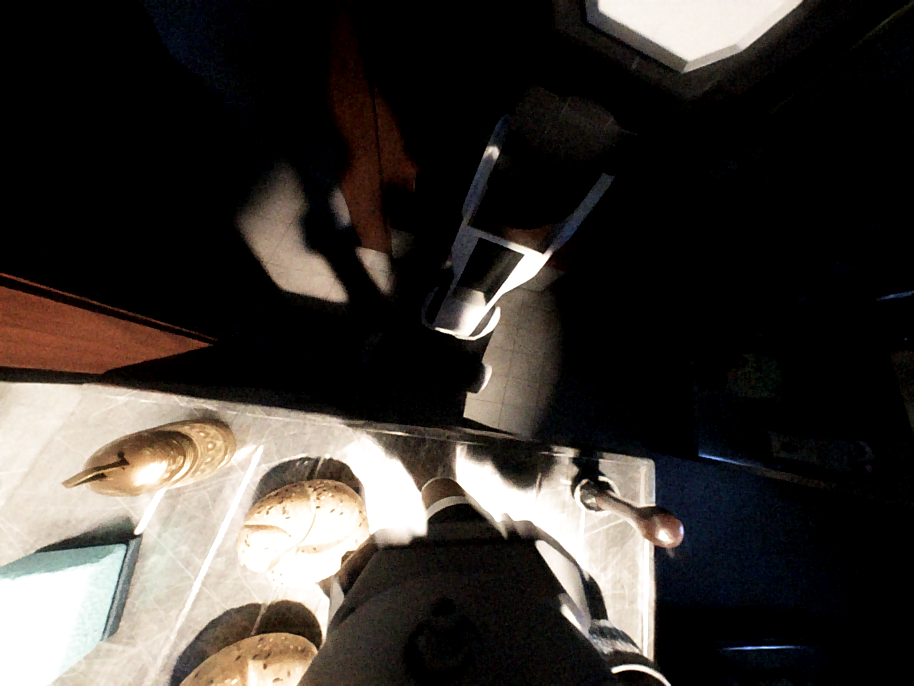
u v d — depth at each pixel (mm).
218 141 1225
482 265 446
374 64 521
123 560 190
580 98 204
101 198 1045
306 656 185
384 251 1258
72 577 162
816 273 996
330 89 606
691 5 128
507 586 64
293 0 473
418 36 473
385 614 55
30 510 192
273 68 1410
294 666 177
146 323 264
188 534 209
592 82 189
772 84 476
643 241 1743
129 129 1143
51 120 961
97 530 197
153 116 1184
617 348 1453
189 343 311
